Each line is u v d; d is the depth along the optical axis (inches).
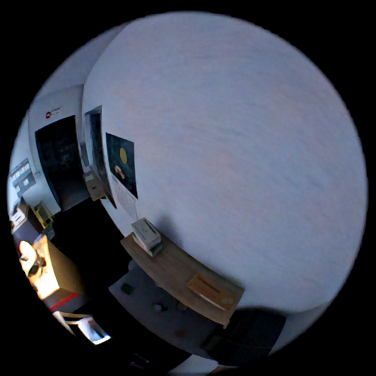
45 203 44.75
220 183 10.02
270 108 4.91
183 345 11.43
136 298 22.15
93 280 39.72
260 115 5.61
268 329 6.97
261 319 9.90
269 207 7.93
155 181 15.99
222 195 10.40
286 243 7.68
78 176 110.03
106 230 70.50
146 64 7.70
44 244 16.94
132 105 12.38
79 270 36.76
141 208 23.58
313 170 4.54
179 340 12.99
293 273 7.61
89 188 49.58
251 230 9.83
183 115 9.12
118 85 12.23
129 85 10.90
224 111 7.00
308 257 6.03
